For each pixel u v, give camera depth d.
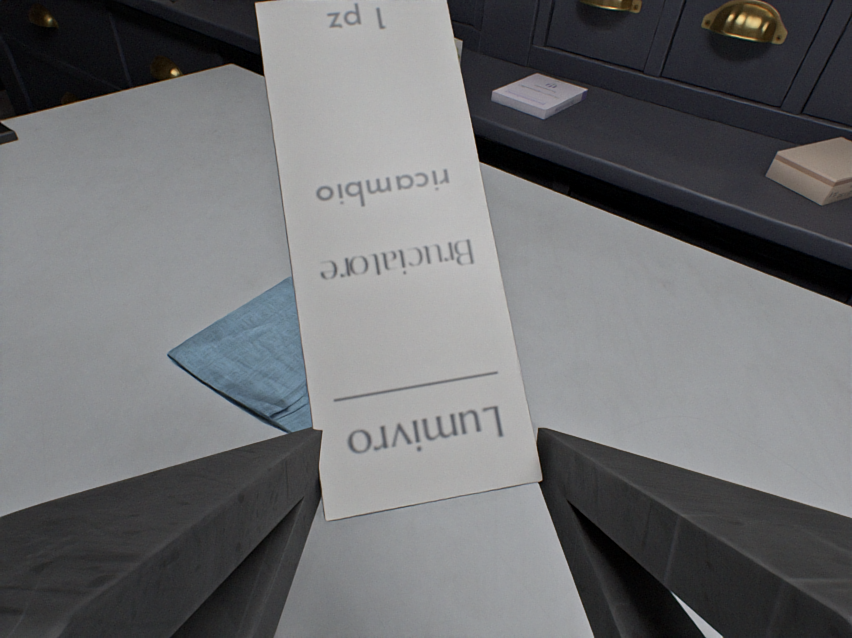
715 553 0.057
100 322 0.467
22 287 0.493
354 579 0.325
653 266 0.586
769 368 0.482
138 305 0.486
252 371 0.433
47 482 0.357
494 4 0.916
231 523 0.067
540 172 0.785
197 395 0.417
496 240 0.602
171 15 1.060
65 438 0.382
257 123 0.780
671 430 0.424
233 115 0.794
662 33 0.799
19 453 0.371
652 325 0.514
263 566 0.086
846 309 0.553
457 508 0.363
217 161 0.690
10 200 0.593
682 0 0.766
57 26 1.395
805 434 0.430
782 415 0.443
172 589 0.054
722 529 0.059
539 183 0.795
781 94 0.757
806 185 0.646
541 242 0.605
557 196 0.684
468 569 0.334
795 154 0.660
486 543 0.347
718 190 0.650
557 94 0.811
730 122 0.800
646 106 0.839
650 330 0.509
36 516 0.057
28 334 0.452
